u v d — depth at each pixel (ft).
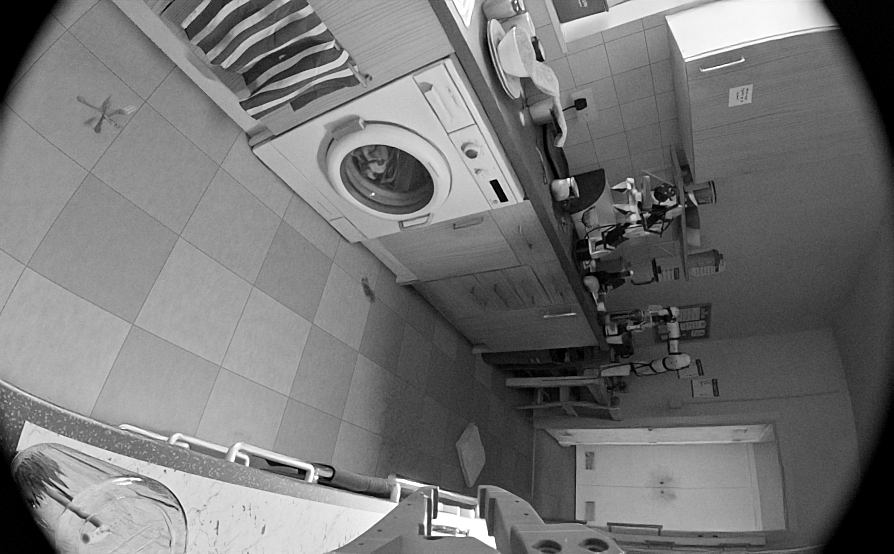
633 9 4.740
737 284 8.779
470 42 3.396
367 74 3.755
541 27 4.911
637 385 11.618
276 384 4.699
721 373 10.634
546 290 6.678
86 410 2.968
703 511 13.506
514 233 5.463
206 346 4.020
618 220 7.512
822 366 9.373
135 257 3.520
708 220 7.273
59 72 3.002
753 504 12.795
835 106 3.909
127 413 3.253
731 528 12.768
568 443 14.600
